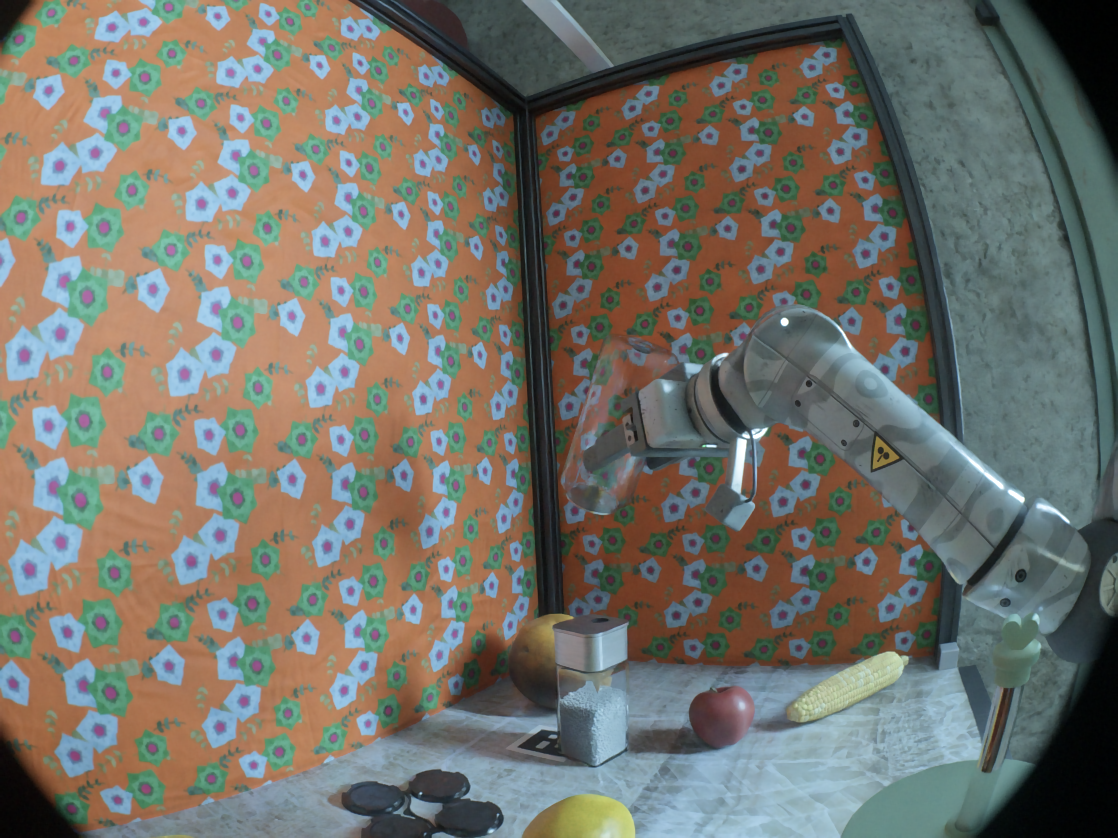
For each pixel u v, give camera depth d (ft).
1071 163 1.564
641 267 2.743
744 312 2.460
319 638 1.663
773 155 2.404
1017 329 1.891
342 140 1.975
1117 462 0.657
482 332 2.648
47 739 0.777
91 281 1.137
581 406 2.862
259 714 1.395
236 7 1.499
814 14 2.463
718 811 1.180
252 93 1.603
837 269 2.232
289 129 1.752
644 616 2.589
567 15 2.377
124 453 1.200
